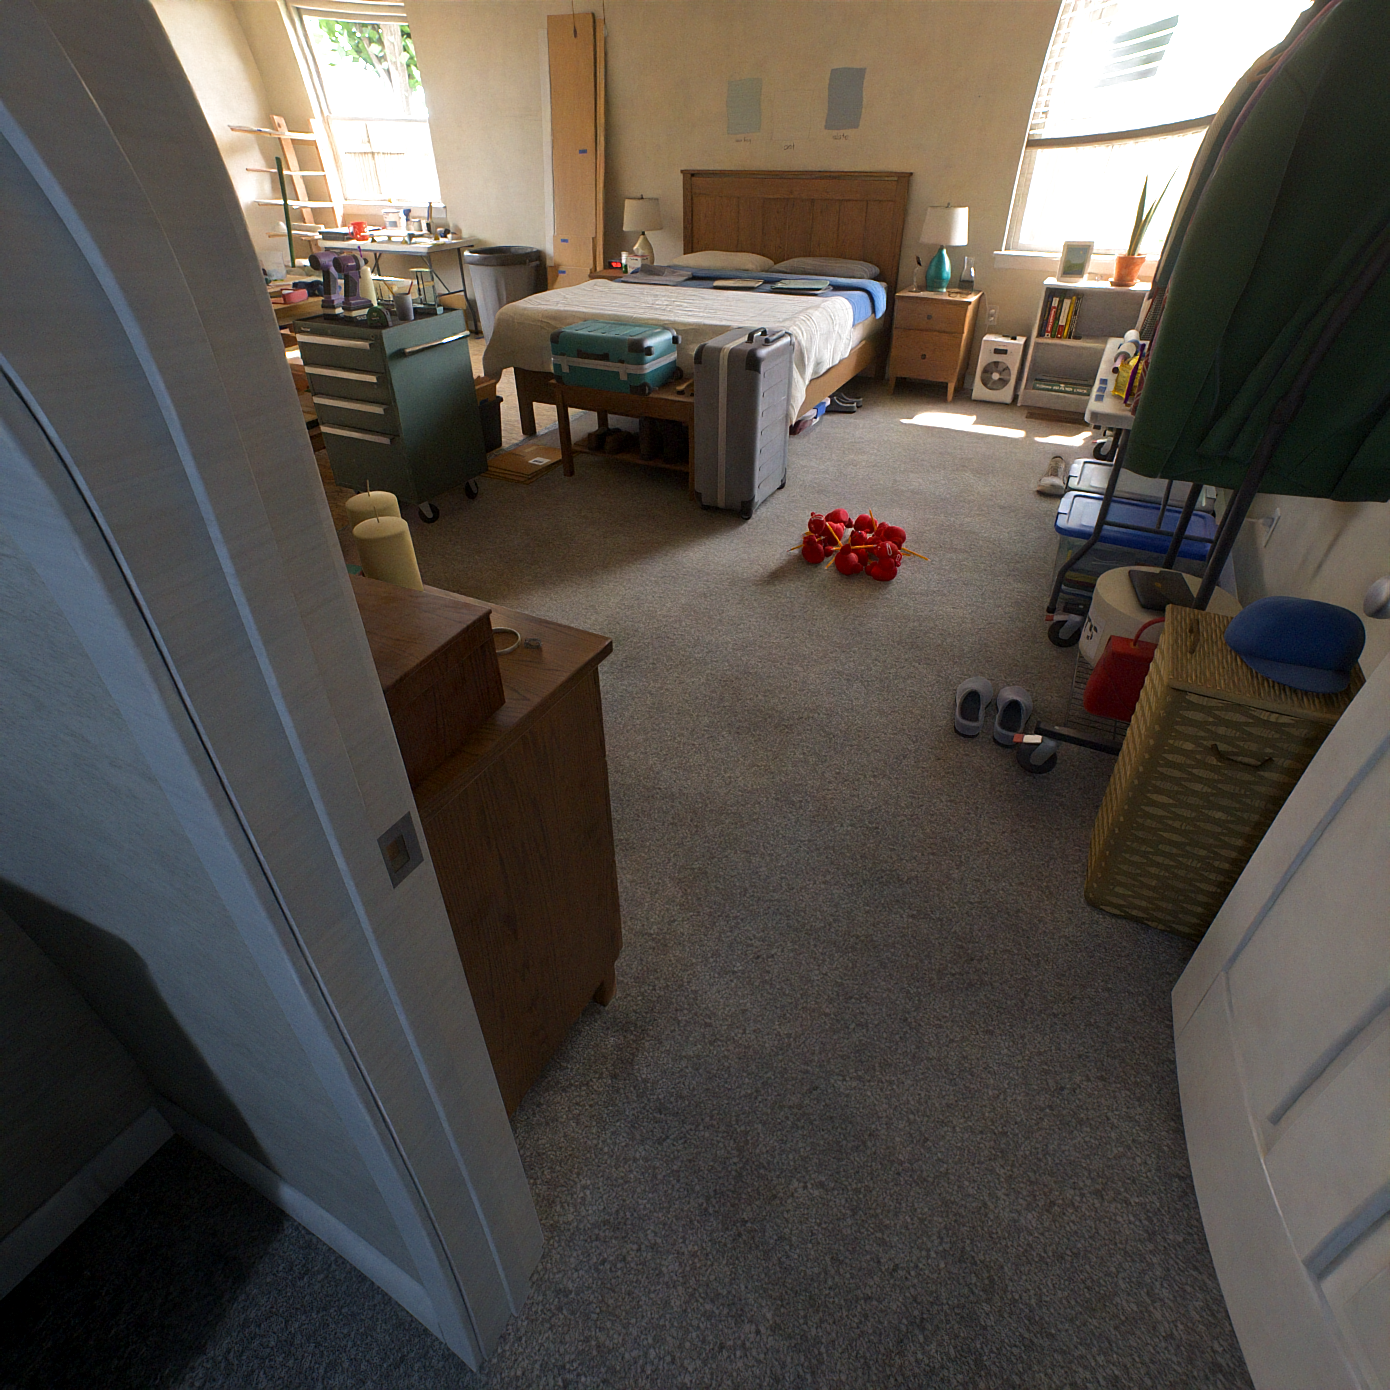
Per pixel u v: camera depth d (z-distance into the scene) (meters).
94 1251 1.249
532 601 2.862
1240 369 1.516
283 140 6.509
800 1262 1.178
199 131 0.393
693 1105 1.372
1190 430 1.580
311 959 0.591
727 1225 1.218
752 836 1.893
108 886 0.772
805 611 2.786
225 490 0.426
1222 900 1.548
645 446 3.634
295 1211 1.202
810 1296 1.146
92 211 0.351
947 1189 1.257
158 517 0.408
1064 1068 1.418
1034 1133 1.326
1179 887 1.578
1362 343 1.428
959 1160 1.292
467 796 0.925
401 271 6.822
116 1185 1.297
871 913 1.707
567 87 5.300
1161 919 1.641
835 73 4.621
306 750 0.523
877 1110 1.361
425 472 3.280
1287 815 1.212
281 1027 0.745
